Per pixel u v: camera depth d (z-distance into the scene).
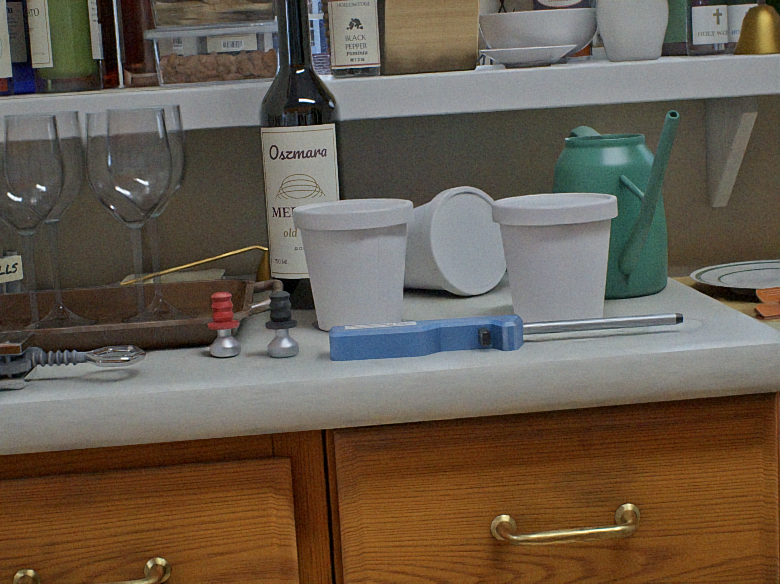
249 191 1.604
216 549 1.103
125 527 1.093
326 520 1.129
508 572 1.130
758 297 1.400
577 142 1.329
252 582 1.110
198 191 1.599
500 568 1.128
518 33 1.581
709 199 1.646
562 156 1.345
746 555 1.148
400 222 1.226
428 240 1.352
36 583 1.090
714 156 1.618
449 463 1.112
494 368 1.085
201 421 1.065
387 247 1.228
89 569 1.095
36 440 1.055
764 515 1.146
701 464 1.133
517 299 1.209
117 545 1.095
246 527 1.103
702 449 1.131
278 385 1.070
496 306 1.327
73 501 1.086
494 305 1.333
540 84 1.458
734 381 1.102
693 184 1.654
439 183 1.624
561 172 1.336
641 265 1.321
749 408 1.134
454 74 1.448
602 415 1.123
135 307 1.397
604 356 1.094
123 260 1.601
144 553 1.098
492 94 1.455
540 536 1.088
